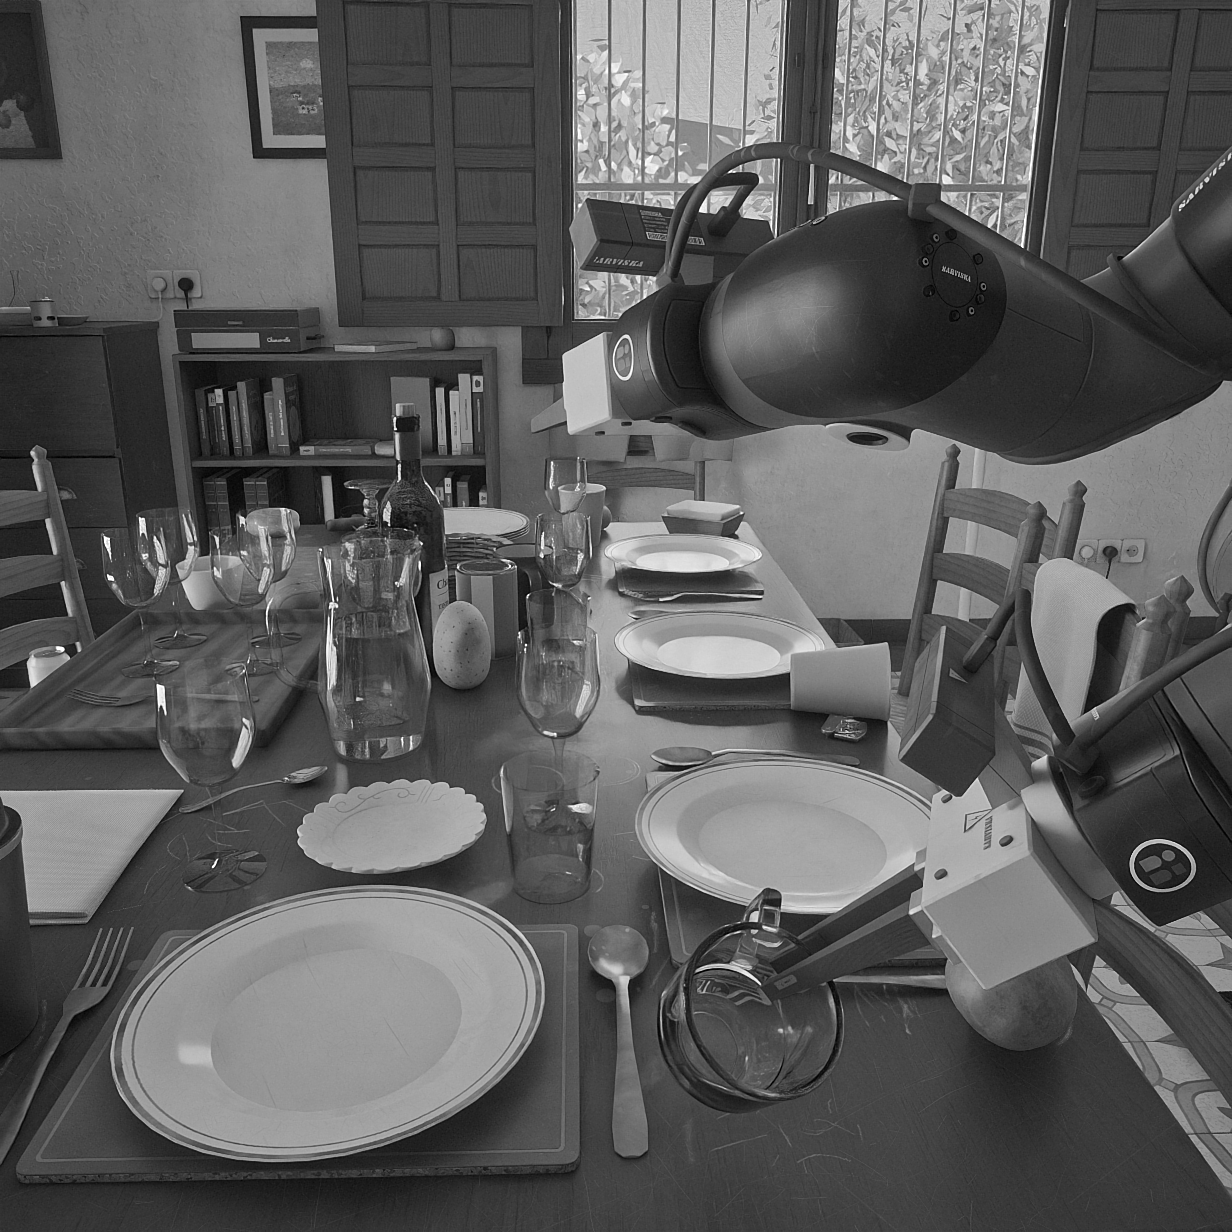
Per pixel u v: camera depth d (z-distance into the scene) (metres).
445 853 0.810
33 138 3.155
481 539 1.758
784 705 1.142
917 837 0.834
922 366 0.446
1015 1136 0.571
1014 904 0.444
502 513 1.948
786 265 0.465
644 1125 0.575
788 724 1.104
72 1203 0.529
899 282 0.429
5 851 0.602
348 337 3.358
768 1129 0.576
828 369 0.457
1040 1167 0.551
